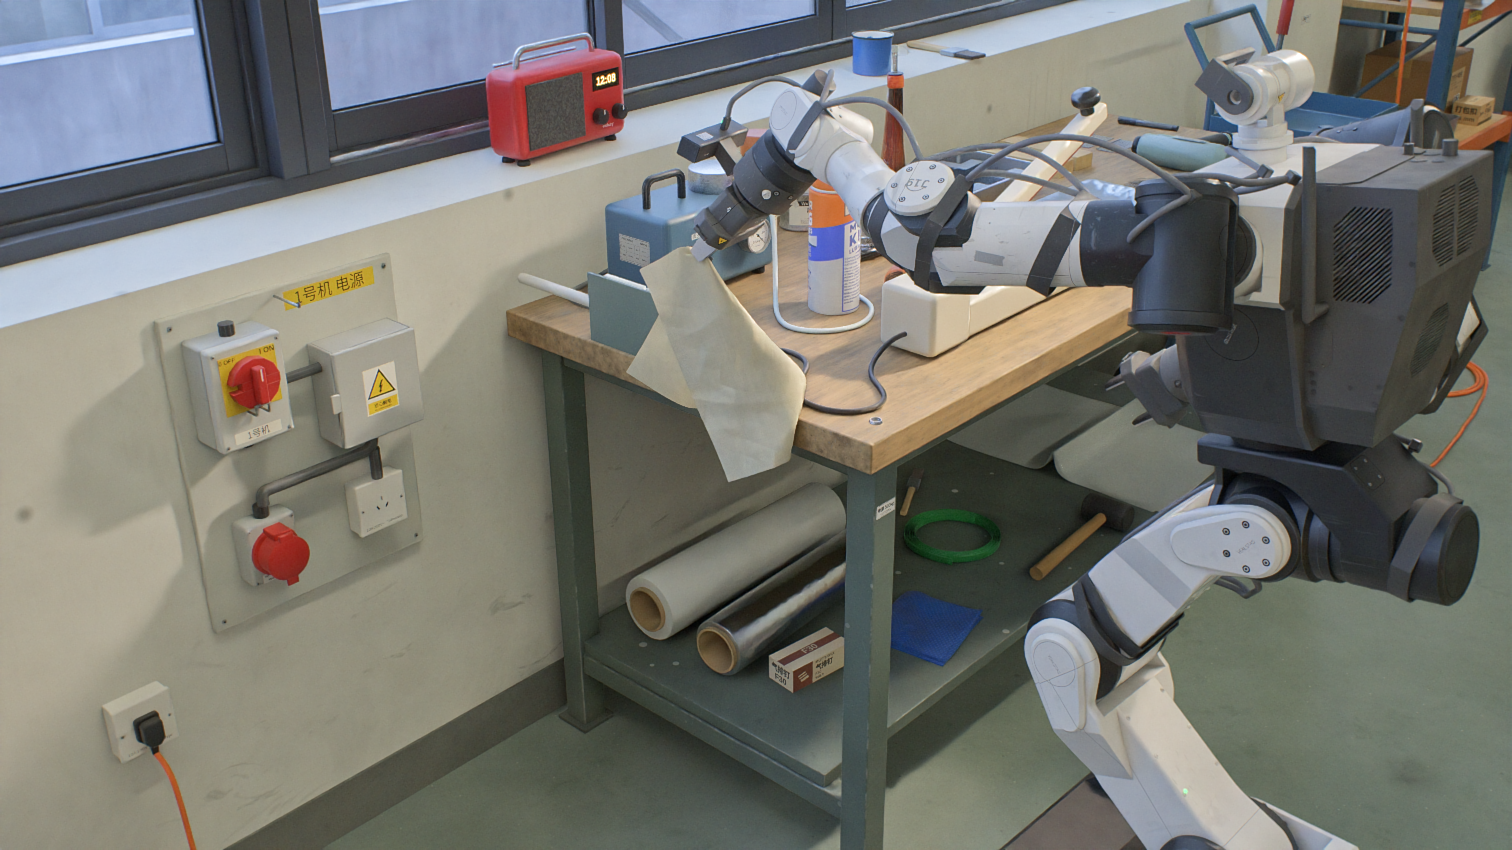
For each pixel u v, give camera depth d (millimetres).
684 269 1987
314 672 2332
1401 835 2449
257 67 2240
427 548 2436
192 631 2144
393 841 2454
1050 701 1982
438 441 2390
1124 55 3707
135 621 2070
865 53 3056
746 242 2440
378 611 2395
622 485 2751
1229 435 1690
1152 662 2071
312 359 2139
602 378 2366
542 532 2627
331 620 2329
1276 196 1520
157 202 2191
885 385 2108
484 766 2629
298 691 2319
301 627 2289
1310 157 1462
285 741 2327
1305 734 2694
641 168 2560
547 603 2688
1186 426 3447
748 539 2754
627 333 2207
